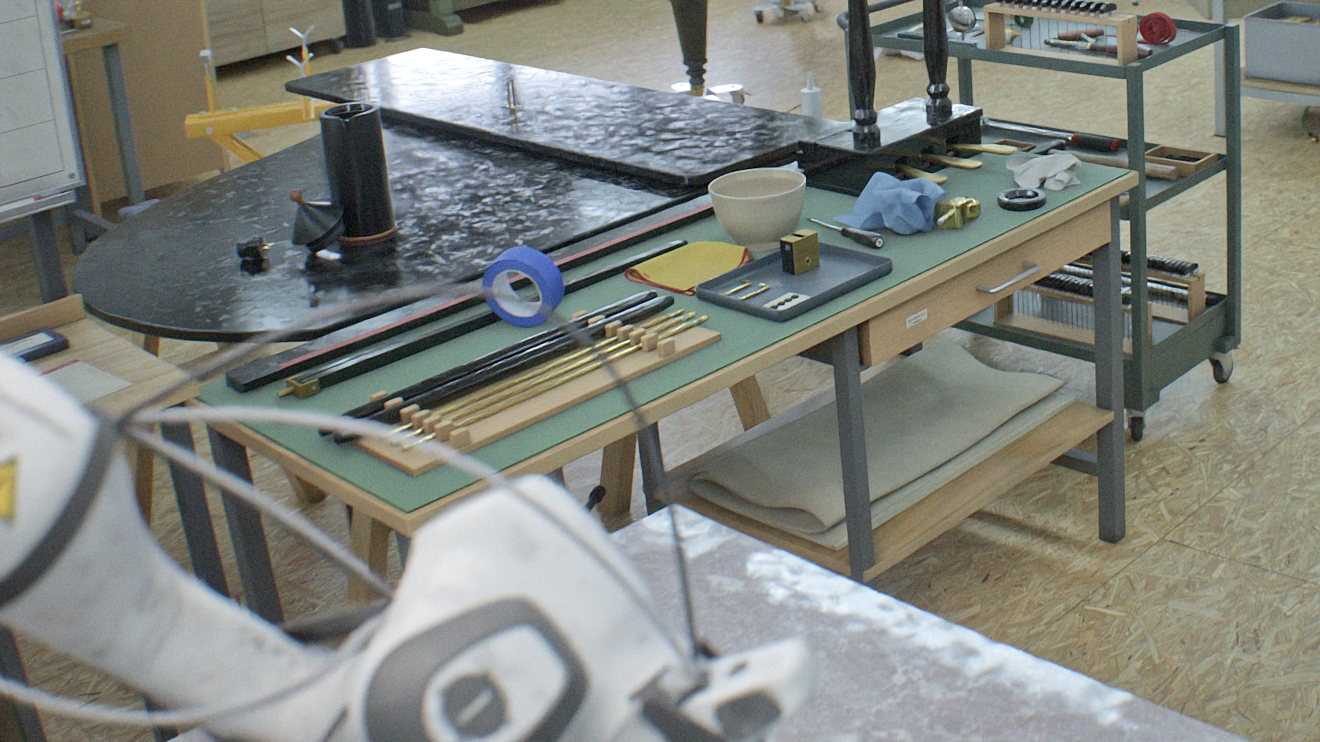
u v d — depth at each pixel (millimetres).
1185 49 3634
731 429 3880
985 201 2982
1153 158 3832
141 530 735
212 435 2292
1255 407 3833
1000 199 2934
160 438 3892
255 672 771
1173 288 4000
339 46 8176
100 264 2873
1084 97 6622
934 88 3207
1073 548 3264
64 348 2060
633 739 759
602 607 776
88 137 5471
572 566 779
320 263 2844
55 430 662
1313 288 4526
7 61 2058
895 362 3486
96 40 4666
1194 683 2778
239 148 5152
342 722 701
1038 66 3590
